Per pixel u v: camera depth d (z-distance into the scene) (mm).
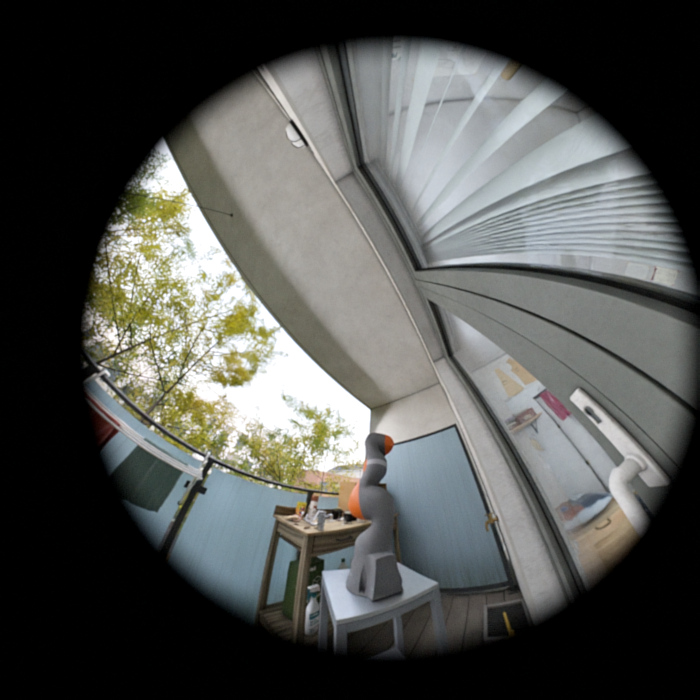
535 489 279
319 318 1486
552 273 112
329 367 1921
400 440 1814
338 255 1131
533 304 156
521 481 350
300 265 1122
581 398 95
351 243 1081
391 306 1493
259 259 980
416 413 2066
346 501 837
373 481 535
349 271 1236
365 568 160
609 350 56
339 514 632
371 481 526
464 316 478
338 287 1316
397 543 613
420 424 1877
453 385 1190
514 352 261
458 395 1084
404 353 1880
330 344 1701
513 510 311
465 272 314
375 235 825
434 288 648
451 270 389
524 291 163
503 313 243
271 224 812
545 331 148
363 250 1133
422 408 2085
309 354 1760
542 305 139
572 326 99
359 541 259
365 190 604
